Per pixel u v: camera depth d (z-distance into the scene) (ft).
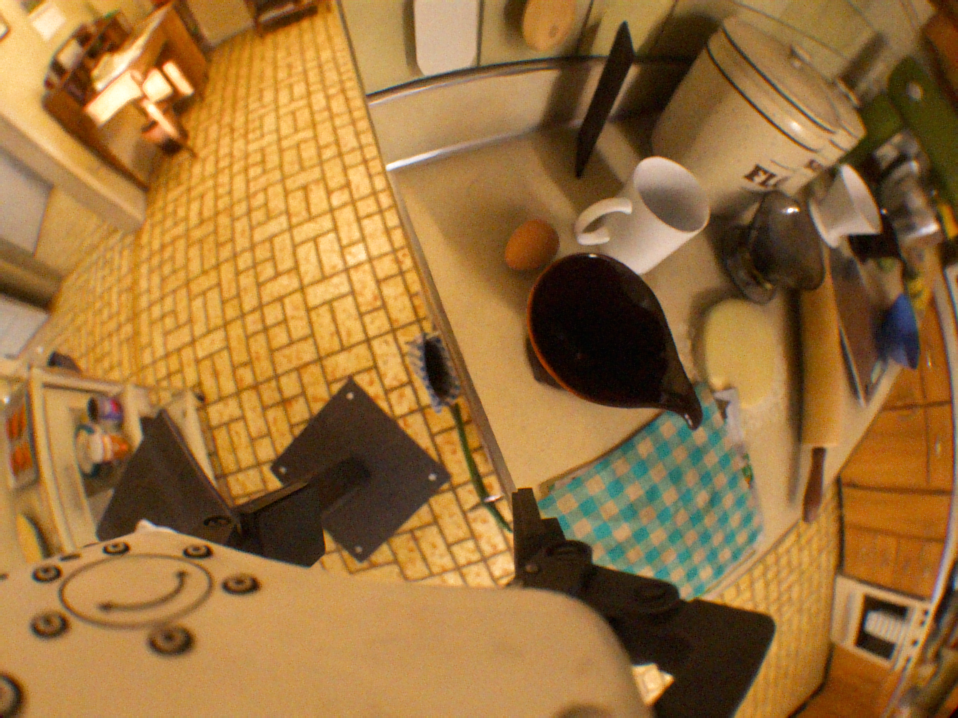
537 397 1.002
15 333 3.055
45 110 1.401
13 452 0.942
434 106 0.932
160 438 1.021
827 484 0.946
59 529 0.915
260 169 4.536
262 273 4.167
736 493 0.935
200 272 4.143
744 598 3.349
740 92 0.631
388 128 0.953
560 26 0.676
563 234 1.116
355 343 4.023
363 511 3.575
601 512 0.923
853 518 3.030
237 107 4.887
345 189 4.465
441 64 0.716
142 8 2.968
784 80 0.511
